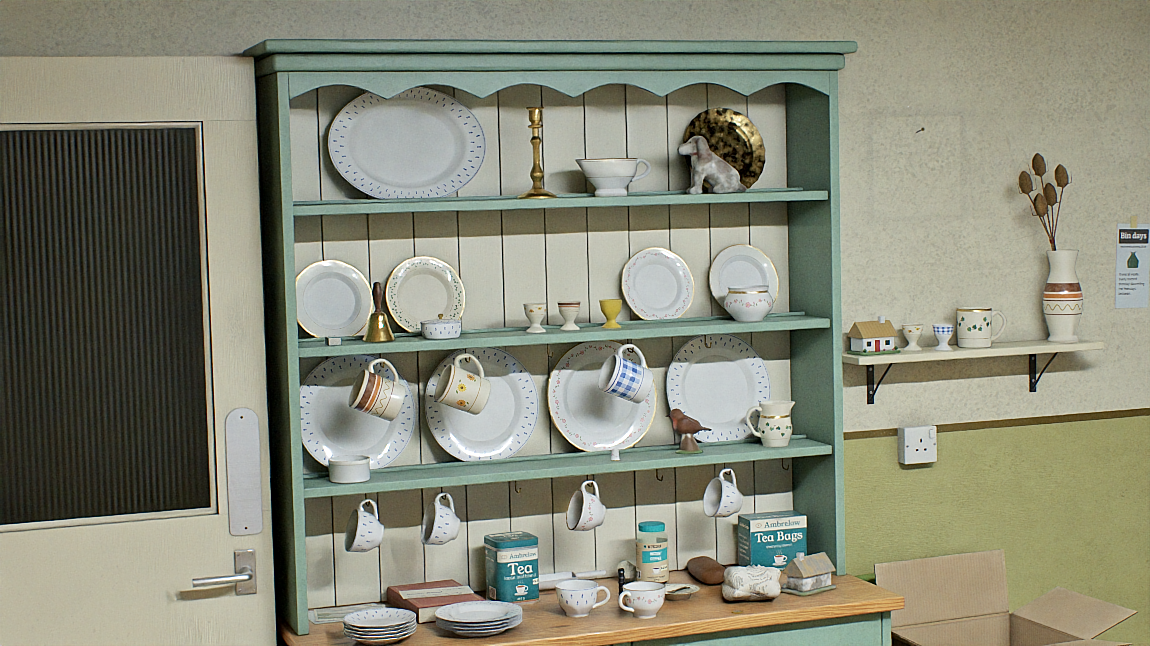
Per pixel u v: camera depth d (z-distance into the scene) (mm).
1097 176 4362
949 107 4210
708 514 3860
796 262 4019
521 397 3822
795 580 3749
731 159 3967
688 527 4008
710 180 3812
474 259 3800
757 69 3760
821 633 3677
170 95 3443
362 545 3555
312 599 3723
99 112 3400
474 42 3517
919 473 4240
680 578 3925
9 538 3390
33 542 3405
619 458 3768
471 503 3830
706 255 3984
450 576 3823
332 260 3688
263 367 3536
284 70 3420
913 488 4237
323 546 3725
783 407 3886
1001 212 4275
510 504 3861
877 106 4144
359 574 3755
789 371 4071
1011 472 4328
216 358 3503
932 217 4212
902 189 4180
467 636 3465
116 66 3406
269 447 3706
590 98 3868
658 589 3555
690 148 3802
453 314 3749
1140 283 4423
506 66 3565
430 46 3486
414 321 3719
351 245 3708
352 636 3439
